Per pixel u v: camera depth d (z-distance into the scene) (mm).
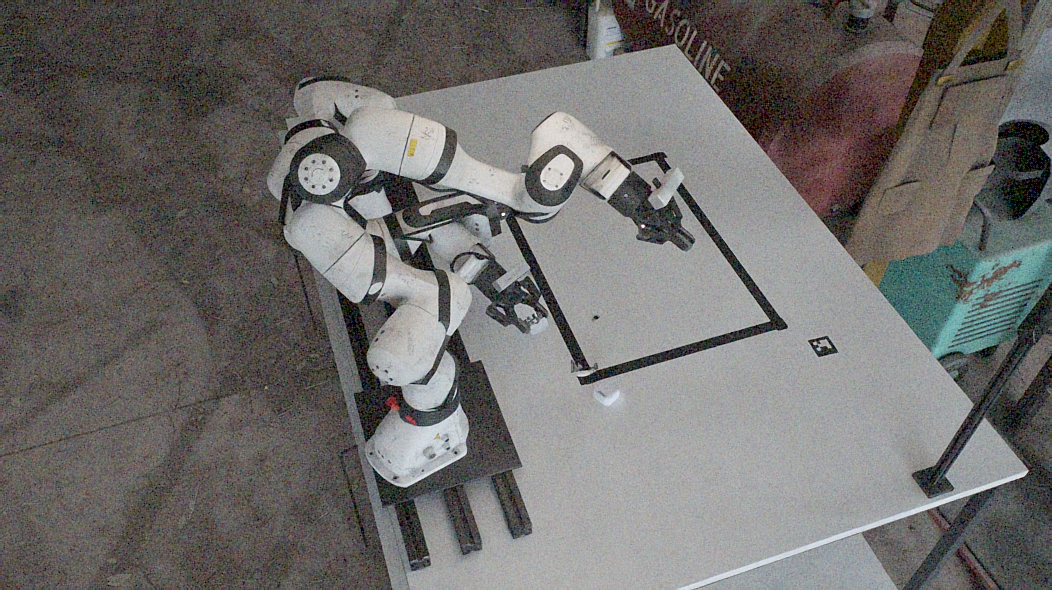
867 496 1826
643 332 2119
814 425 1942
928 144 2250
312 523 2765
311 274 3485
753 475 1858
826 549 2465
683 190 2465
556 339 2104
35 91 4300
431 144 1516
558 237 2338
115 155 3975
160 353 3217
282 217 1898
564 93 2773
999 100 2240
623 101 2745
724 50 3300
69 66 4444
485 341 2099
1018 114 3267
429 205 1947
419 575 1708
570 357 2068
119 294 3411
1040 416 3043
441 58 4505
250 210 3734
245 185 3841
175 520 2771
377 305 2175
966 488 1839
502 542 1754
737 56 3243
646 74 2843
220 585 2630
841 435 1925
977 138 2292
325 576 2648
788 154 3134
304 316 3338
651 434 1925
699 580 1703
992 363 3197
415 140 1509
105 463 2908
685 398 1990
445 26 4708
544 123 1578
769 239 2335
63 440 2968
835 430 1934
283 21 4736
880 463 1878
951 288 2807
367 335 2111
